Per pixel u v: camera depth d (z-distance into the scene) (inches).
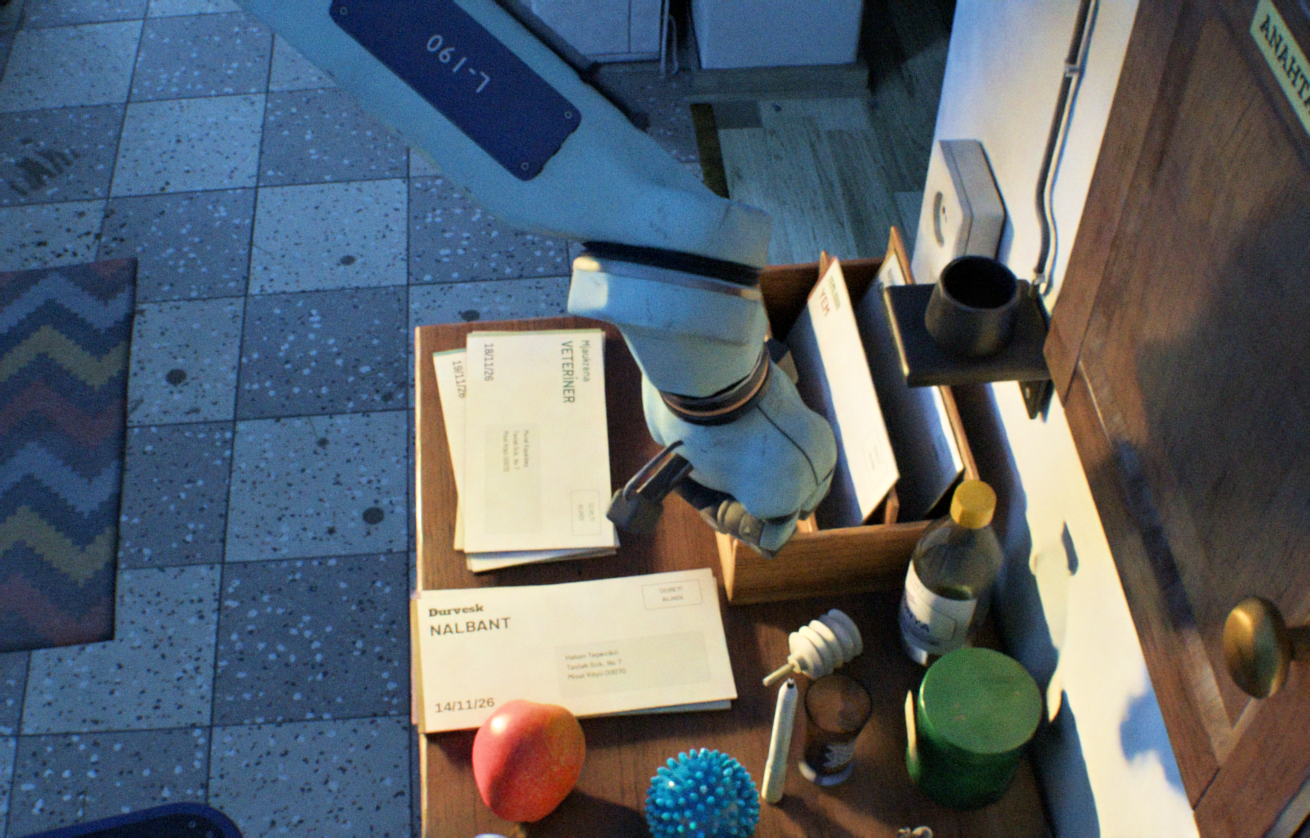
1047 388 41.00
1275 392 21.73
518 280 98.80
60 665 80.23
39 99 109.67
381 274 98.90
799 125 109.00
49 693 79.13
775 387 32.56
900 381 47.88
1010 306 38.68
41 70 111.83
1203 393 24.20
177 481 88.15
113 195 103.23
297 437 90.39
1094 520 38.07
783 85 110.20
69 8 116.75
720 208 27.79
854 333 47.30
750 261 28.42
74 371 92.94
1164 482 26.18
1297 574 21.60
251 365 93.83
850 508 45.87
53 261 99.18
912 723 41.43
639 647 44.86
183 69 111.92
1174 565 26.10
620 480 49.02
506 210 27.94
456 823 41.53
